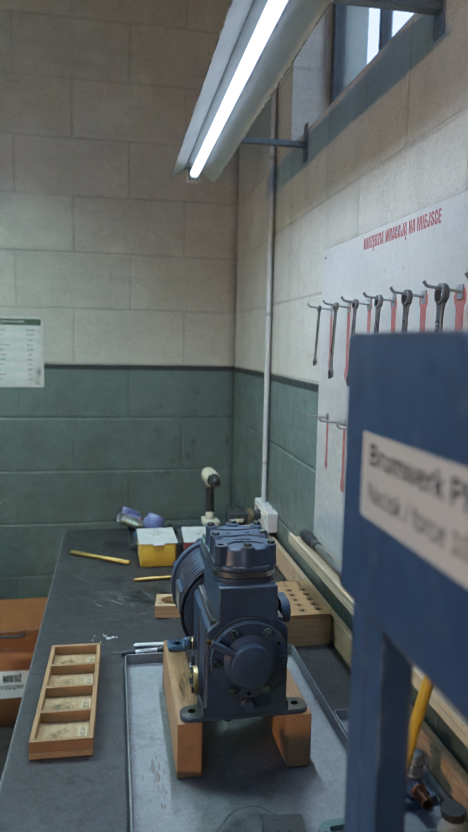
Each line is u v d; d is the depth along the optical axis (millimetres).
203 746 1231
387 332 434
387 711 477
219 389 3176
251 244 2788
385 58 1413
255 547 1144
